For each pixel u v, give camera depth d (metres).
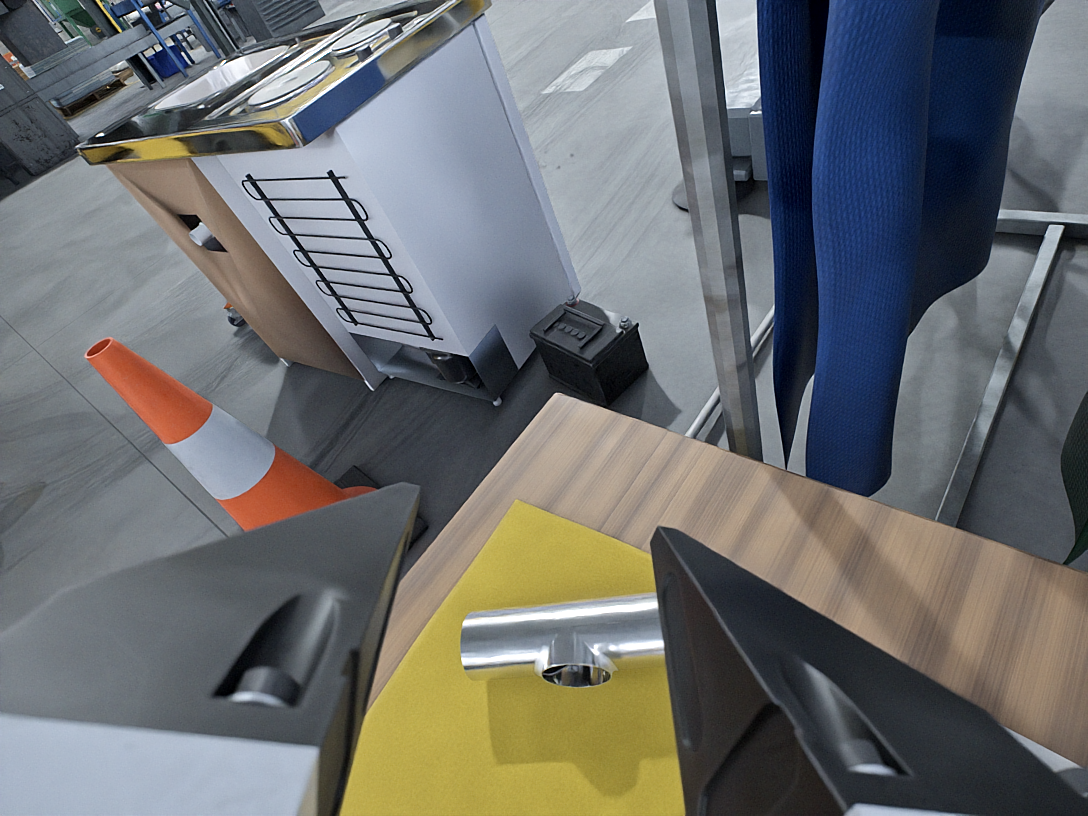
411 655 0.495
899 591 0.411
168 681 0.051
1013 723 0.344
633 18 3.552
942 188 0.866
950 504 1.013
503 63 3.802
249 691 0.052
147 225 3.935
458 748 0.433
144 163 1.433
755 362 1.416
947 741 0.067
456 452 1.538
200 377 2.265
